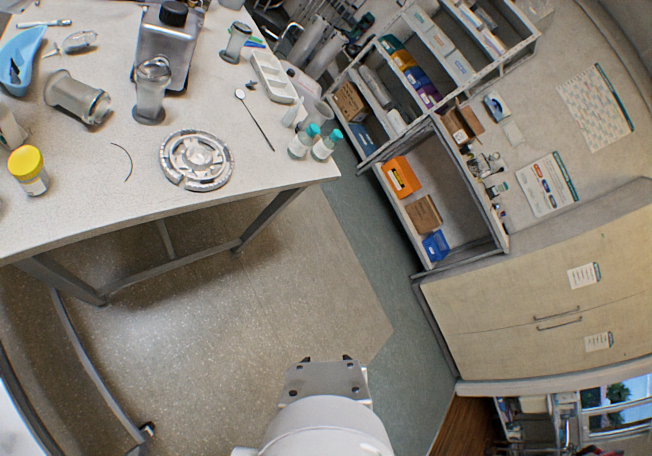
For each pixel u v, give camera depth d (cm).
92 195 24.2
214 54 49.4
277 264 127.7
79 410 47.3
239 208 125.9
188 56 31.4
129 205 27.3
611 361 92.6
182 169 34.4
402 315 180.1
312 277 139.4
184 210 34.2
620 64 82.8
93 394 53.4
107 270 74.2
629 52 73.6
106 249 76.4
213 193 36.7
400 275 199.8
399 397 143.3
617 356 89.4
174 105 37.4
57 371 47.8
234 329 99.3
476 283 157.5
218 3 60.0
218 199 37.4
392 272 193.8
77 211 22.3
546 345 127.6
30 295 49.9
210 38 50.7
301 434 8.3
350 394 13.7
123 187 27.5
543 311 126.9
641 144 89.5
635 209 77.6
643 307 76.6
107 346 64.2
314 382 15.6
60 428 39.1
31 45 18.7
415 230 200.4
